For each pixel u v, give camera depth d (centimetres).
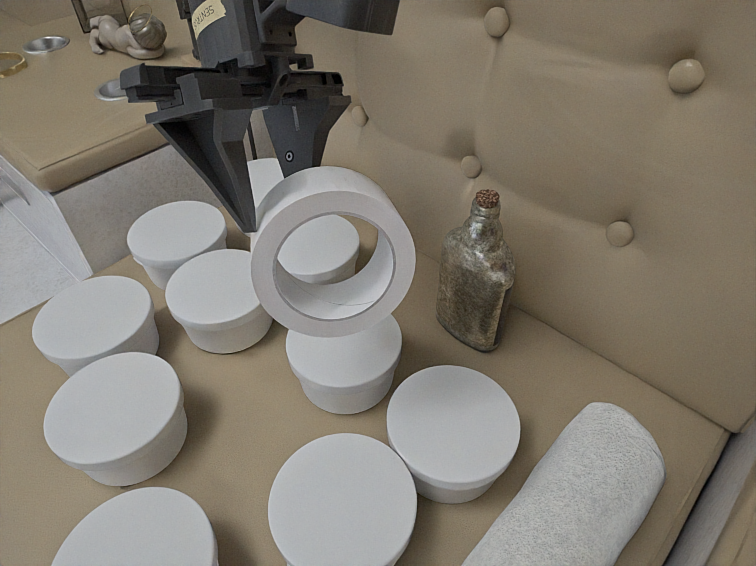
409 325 65.2
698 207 45.4
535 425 55.3
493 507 49.4
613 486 42.6
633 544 47.2
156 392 50.2
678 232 47.6
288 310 35.6
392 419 48.2
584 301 58.3
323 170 35.4
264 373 60.4
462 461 45.2
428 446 46.2
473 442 46.4
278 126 37.7
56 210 67.7
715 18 38.9
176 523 41.6
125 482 50.0
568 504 41.5
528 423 55.5
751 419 52.0
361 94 67.3
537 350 62.1
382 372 52.2
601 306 57.1
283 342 63.6
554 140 51.5
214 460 52.9
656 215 48.4
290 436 54.8
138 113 70.6
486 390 50.2
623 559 46.3
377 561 39.8
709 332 49.9
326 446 46.3
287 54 31.6
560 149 51.5
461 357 61.6
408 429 47.4
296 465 45.1
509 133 54.6
